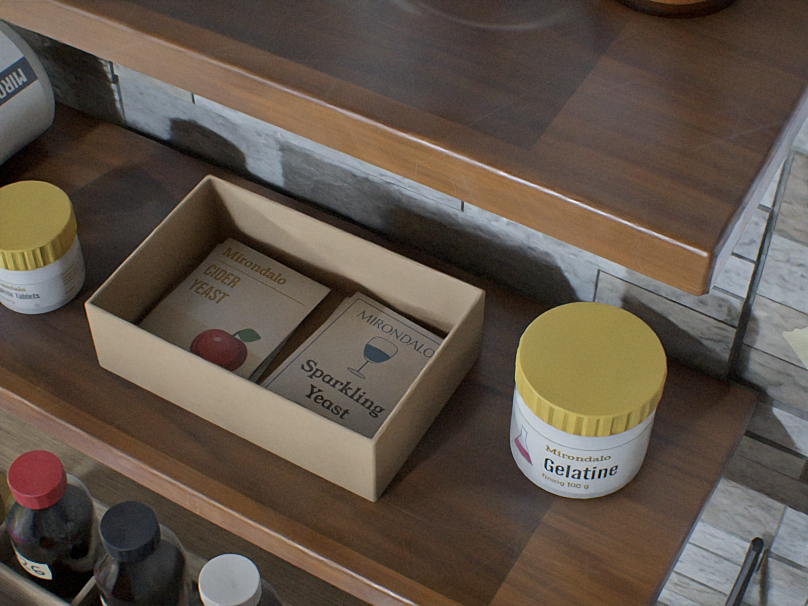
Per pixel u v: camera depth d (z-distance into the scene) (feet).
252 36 1.540
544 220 1.419
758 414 2.480
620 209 1.369
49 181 2.748
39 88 2.655
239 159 2.764
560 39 1.543
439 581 2.172
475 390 2.420
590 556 2.203
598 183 1.393
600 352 2.173
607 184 1.392
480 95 1.478
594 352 2.173
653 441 2.352
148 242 2.418
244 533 2.276
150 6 1.577
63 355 2.458
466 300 2.382
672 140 1.436
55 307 2.509
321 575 2.235
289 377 2.385
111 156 2.796
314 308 2.525
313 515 2.249
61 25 1.611
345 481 2.265
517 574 2.181
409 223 2.629
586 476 2.211
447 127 1.444
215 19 1.561
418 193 2.551
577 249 2.429
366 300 2.505
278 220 2.503
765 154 1.428
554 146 1.427
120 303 2.411
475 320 2.361
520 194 1.411
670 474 2.307
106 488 3.869
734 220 1.371
